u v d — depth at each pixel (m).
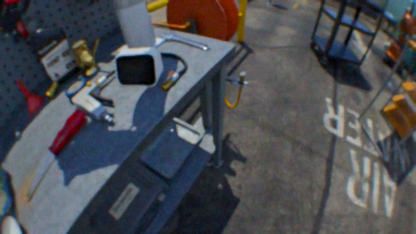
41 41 0.293
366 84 1.729
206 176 1.107
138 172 0.718
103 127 0.307
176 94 0.358
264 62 1.927
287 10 3.516
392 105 1.402
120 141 0.287
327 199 0.945
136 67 0.357
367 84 1.731
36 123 0.319
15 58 0.278
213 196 1.021
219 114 0.704
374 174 0.995
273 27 2.669
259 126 1.350
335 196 0.949
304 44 2.296
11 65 0.272
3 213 0.137
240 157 1.187
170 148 0.905
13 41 0.246
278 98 1.546
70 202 0.210
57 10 0.346
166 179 0.798
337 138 1.245
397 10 3.307
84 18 0.467
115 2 0.347
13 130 0.304
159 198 0.669
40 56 0.312
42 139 0.287
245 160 1.171
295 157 1.166
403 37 1.582
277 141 1.258
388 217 0.736
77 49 0.362
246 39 2.315
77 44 0.385
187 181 0.792
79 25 0.452
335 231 0.797
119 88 0.380
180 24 0.711
